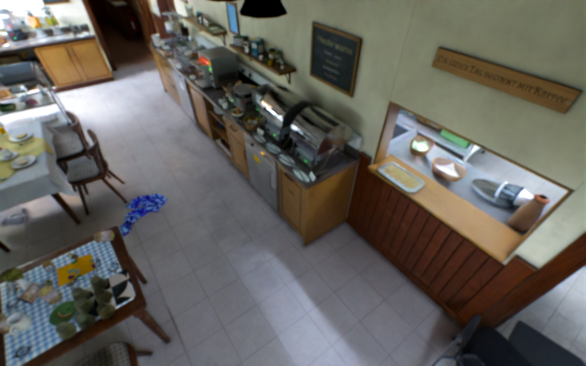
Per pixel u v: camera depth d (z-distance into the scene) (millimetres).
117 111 5005
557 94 1299
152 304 2530
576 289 2686
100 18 8931
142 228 3142
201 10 4100
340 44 2234
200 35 4522
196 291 2623
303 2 2386
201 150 4203
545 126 1400
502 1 1336
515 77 1401
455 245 2128
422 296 2616
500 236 1948
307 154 2468
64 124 4673
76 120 3250
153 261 2844
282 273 2767
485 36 1447
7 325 1621
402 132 2973
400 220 2503
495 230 1985
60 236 3050
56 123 4310
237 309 2507
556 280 1648
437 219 2167
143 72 6261
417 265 2567
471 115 1663
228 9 3436
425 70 1775
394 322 2444
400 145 2802
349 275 2761
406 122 4397
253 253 2927
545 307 2556
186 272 2761
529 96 1387
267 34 3006
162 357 2227
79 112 4962
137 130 4571
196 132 4551
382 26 1889
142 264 2818
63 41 5094
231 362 2208
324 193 2606
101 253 2037
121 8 7403
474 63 1521
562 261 1571
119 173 3805
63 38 5071
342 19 2131
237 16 3338
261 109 2746
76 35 5206
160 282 2682
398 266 2793
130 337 2330
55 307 1732
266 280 2711
